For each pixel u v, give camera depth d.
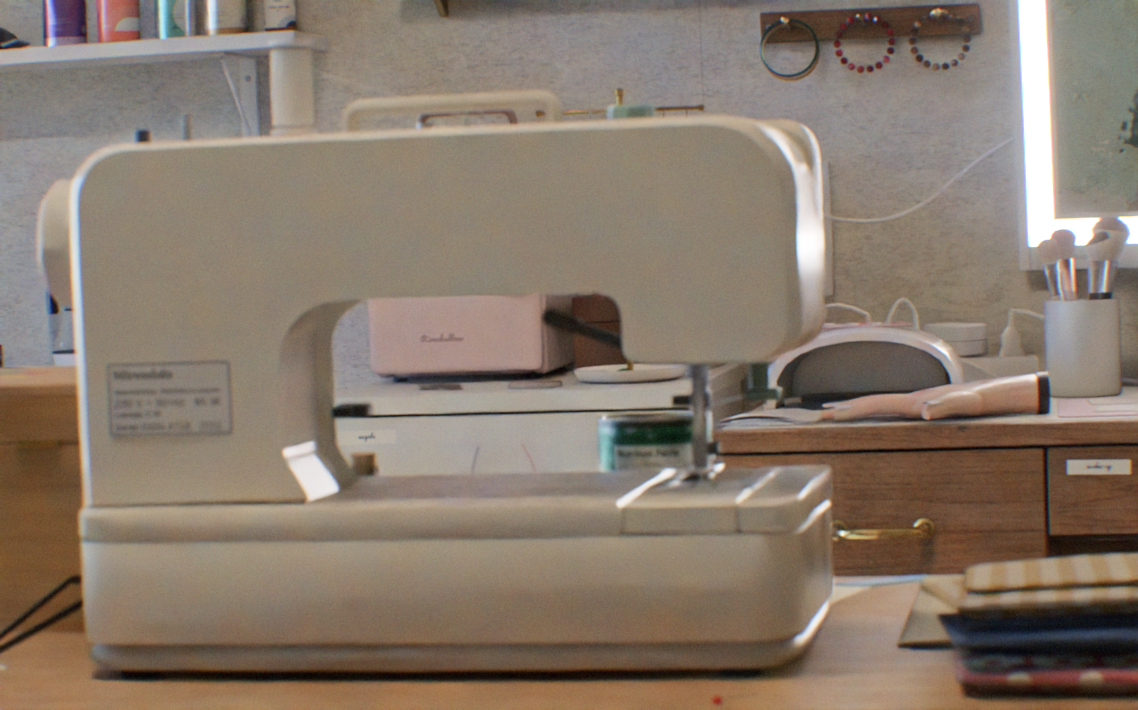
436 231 1.437
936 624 1.526
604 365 3.061
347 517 1.433
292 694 1.409
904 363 3.004
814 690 1.360
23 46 3.267
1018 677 1.306
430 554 1.426
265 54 3.252
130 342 1.474
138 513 1.457
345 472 1.552
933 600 1.617
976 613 1.321
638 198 1.415
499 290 1.432
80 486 1.644
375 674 1.463
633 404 2.793
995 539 2.693
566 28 3.207
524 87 3.222
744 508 1.392
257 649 1.451
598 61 3.202
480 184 1.431
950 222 3.134
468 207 1.433
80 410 1.488
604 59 3.201
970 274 3.134
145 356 1.473
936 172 3.134
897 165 3.142
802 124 3.161
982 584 1.322
